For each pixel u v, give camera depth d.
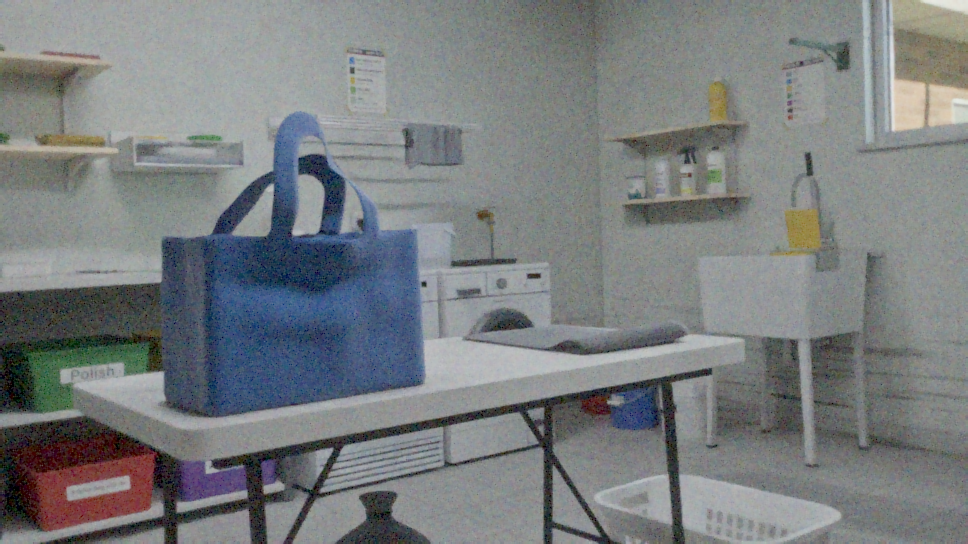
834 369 4.220
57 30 3.522
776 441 4.172
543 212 5.074
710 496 2.568
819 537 2.183
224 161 3.644
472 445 3.981
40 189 3.488
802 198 4.303
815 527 2.146
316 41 4.206
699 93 4.742
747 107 4.516
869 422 4.086
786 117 4.347
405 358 1.470
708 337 2.008
